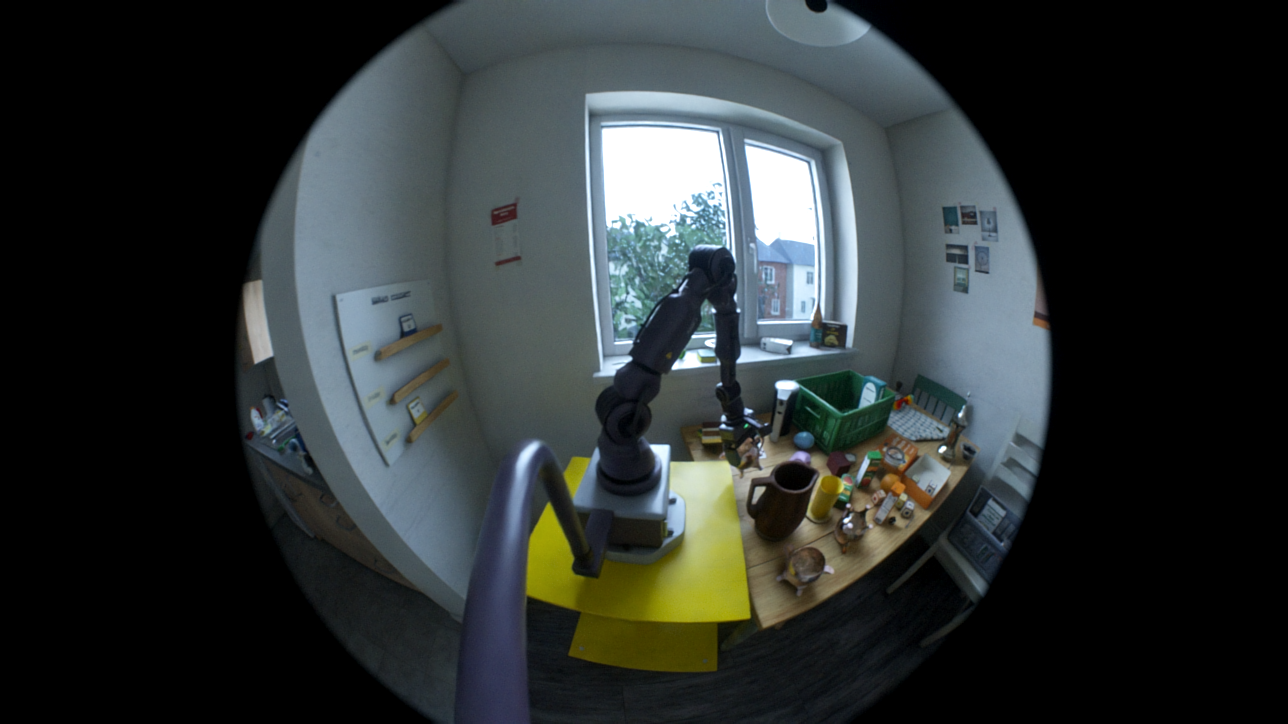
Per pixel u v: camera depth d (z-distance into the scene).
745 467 0.621
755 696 0.339
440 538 0.505
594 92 0.565
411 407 0.517
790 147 0.804
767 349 1.029
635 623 0.760
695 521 0.558
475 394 0.904
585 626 0.734
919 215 0.669
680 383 0.979
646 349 0.410
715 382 0.994
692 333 0.434
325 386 0.233
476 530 0.715
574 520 0.267
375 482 0.333
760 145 0.825
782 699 0.286
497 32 0.251
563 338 0.877
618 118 0.744
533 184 0.683
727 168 0.864
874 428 0.719
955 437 0.429
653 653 0.609
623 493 0.440
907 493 0.437
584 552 0.289
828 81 0.464
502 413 0.943
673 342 0.417
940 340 0.732
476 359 0.860
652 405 0.997
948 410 0.680
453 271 0.740
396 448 0.431
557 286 0.817
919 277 0.810
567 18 0.282
